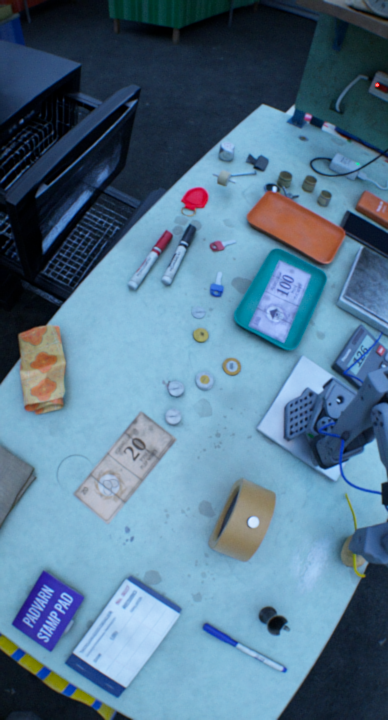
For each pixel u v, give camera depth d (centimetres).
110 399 55.2
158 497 50.4
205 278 64.1
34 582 44.6
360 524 50.1
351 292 61.5
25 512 48.2
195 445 53.5
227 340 59.9
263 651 42.8
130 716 38.0
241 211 70.9
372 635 108.6
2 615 42.2
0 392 54.4
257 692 40.3
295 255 67.5
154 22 242.4
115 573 46.1
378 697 98.1
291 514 50.4
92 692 39.1
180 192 72.0
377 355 59.0
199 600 45.4
